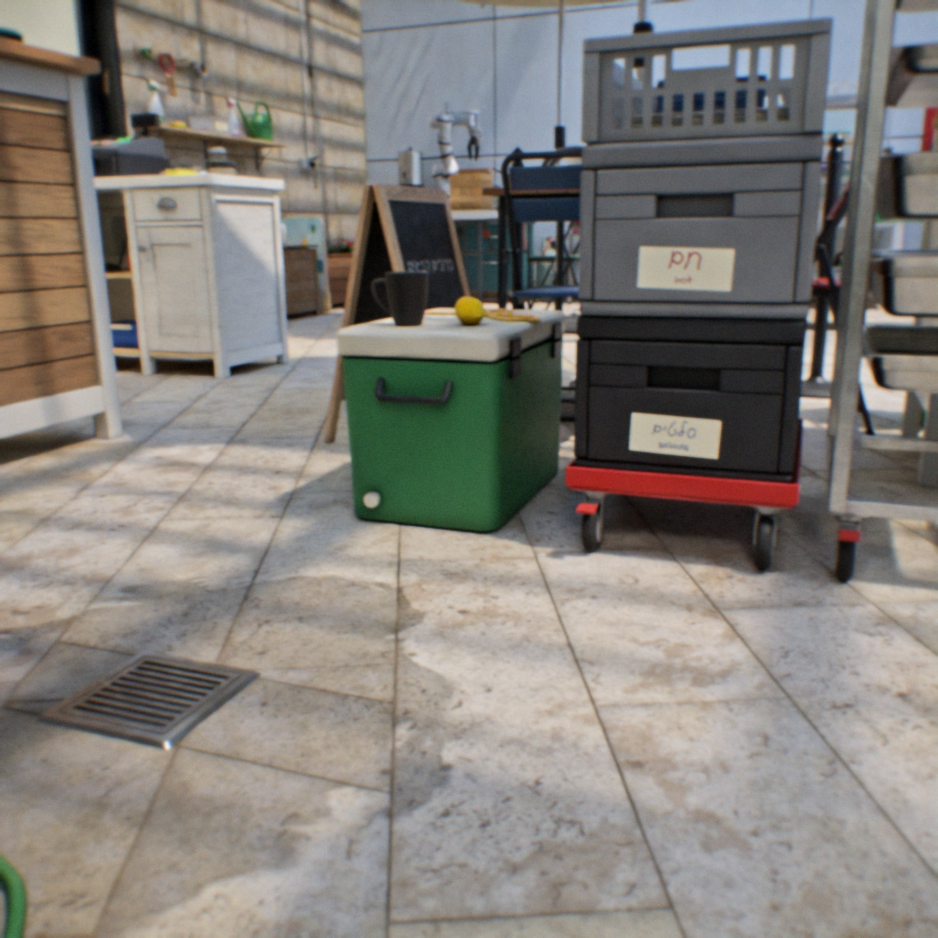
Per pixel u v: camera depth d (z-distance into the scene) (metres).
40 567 1.724
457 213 5.540
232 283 3.989
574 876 0.879
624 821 0.960
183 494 2.207
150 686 1.249
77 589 1.614
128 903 0.851
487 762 1.070
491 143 8.277
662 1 7.501
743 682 1.252
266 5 7.024
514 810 0.980
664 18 7.514
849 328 1.499
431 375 1.823
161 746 1.108
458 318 1.898
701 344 1.596
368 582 1.629
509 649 1.359
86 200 2.638
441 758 1.079
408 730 1.141
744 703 1.196
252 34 6.885
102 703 1.209
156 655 1.342
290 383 3.834
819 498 2.102
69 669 1.314
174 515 2.035
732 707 1.186
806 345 4.871
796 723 1.146
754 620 1.449
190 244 3.866
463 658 1.333
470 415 1.816
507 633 1.414
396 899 0.851
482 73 8.152
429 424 1.854
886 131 7.147
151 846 0.930
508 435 1.886
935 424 2.141
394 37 8.356
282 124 7.361
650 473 1.675
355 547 1.812
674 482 1.661
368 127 8.657
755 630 1.413
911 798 0.992
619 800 0.995
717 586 1.590
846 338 1.504
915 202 1.454
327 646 1.377
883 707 1.181
